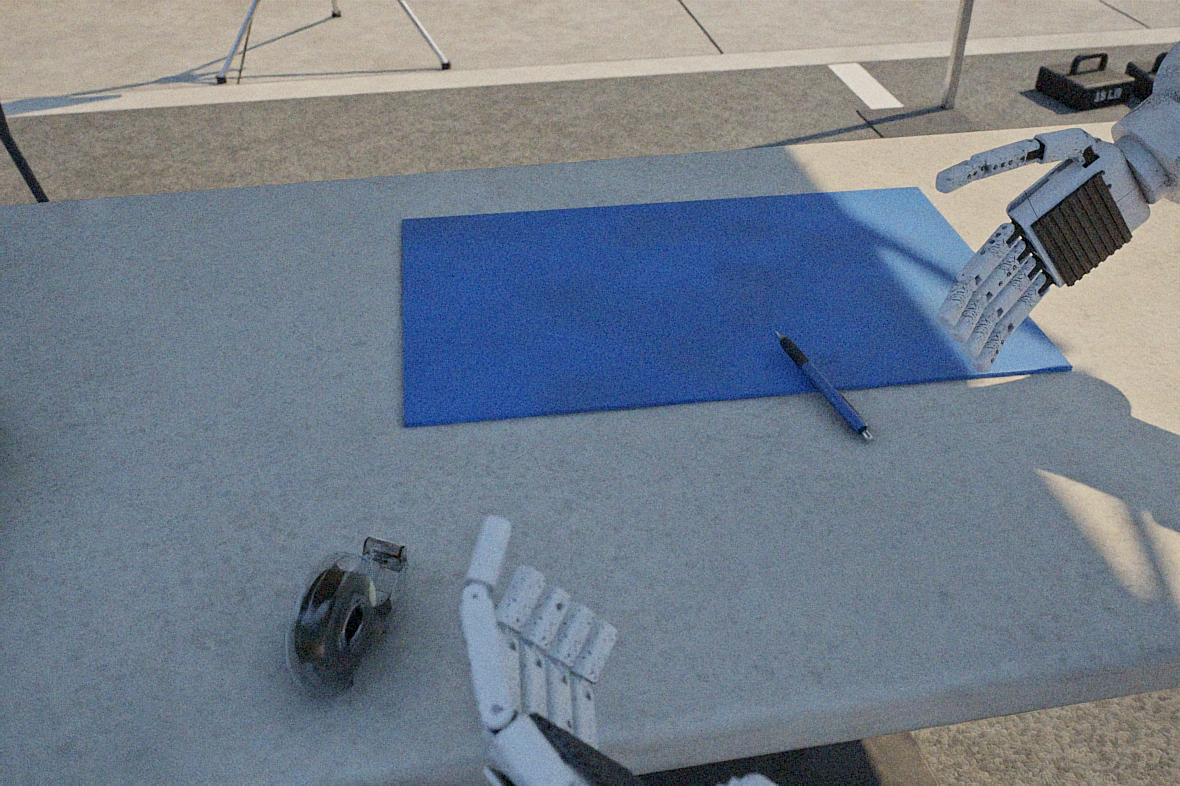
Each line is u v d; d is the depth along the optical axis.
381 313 0.979
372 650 0.670
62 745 0.614
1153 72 3.361
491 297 0.994
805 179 1.201
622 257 1.053
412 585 0.713
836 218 1.119
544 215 1.123
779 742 0.650
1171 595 0.707
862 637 0.679
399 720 0.628
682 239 1.082
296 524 0.759
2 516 0.765
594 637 0.557
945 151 1.261
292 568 0.725
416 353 0.921
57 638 0.677
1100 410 0.866
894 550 0.740
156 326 0.962
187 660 0.663
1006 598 0.705
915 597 0.705
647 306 0.982
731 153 1.256
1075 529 0.756
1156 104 0.781
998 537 0.750
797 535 0.751
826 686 0.648
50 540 0.746
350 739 0.618
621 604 0.700
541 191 1.176
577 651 0.545
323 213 1.135
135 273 1.036
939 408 0.867
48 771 0.600
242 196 1.166
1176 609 0.697
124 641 0.675
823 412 0.863
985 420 0.855
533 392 0.877
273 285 1.018
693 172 1.215
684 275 1.026
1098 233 0.808
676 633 0.681
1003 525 0.760
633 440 0.835
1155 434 0.841
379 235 1.096
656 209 1.134
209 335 0.950
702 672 0.657
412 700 0.640
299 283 1.021
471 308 0.979
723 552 0.738
